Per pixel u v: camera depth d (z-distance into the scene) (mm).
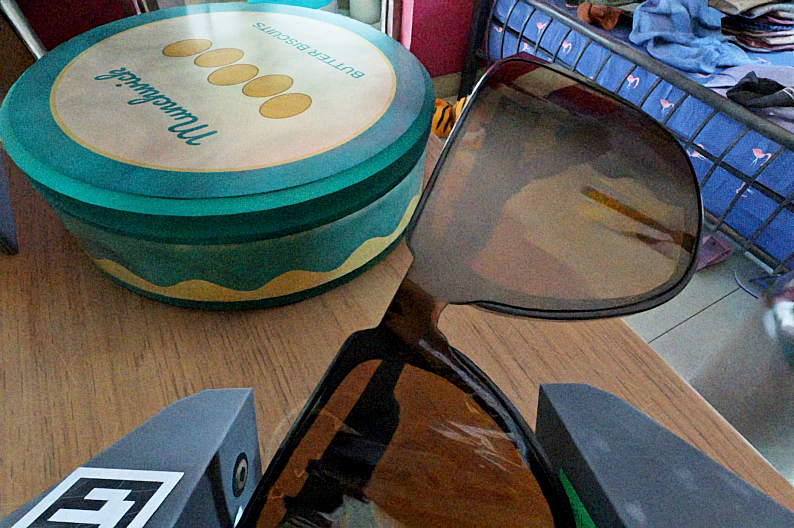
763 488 164
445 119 1655
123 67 203
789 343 592
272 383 177
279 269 180
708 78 1192
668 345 1166
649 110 1247
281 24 247
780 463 680
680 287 82
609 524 66
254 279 180
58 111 176
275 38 235
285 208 157
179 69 206
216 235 157
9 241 205
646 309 80
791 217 1039
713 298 1287
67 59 204
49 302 193
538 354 195
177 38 226
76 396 167
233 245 163
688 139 1187
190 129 175
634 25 1324
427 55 1748
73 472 71
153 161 160
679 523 62
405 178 197
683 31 1320
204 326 191
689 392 188
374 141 179
